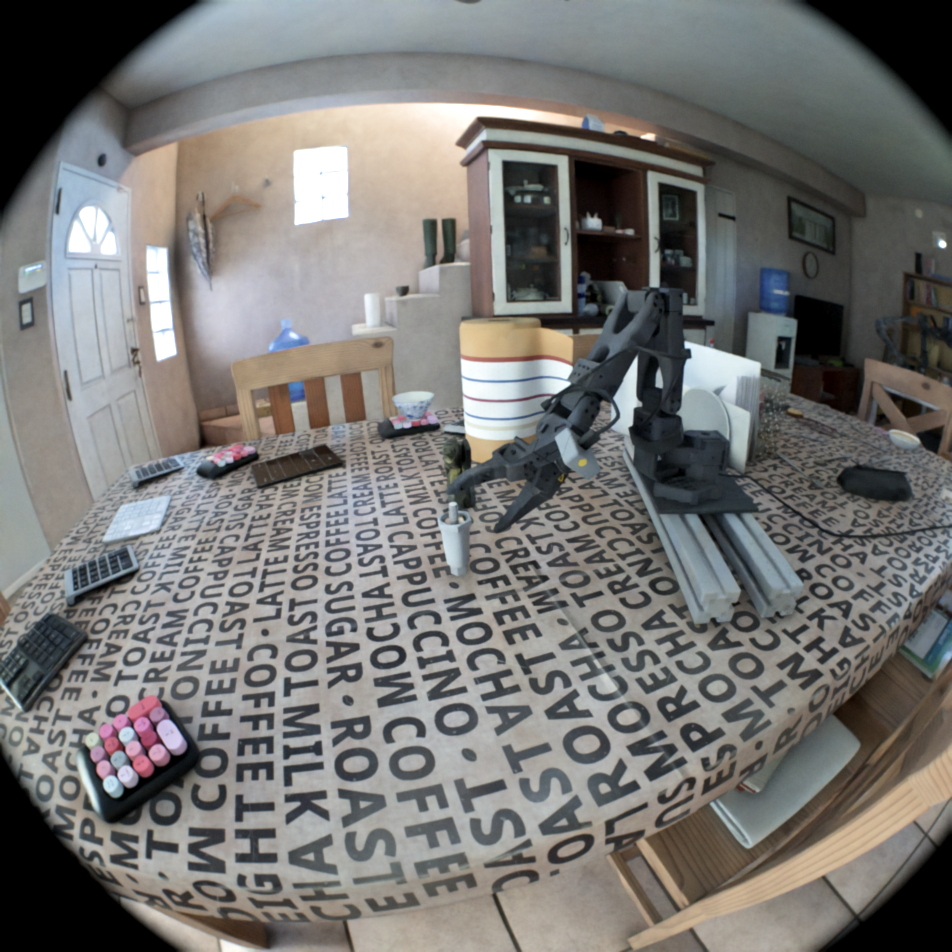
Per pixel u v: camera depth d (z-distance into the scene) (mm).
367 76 1592
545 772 263
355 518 604
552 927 573
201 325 2644
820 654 323
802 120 1865
